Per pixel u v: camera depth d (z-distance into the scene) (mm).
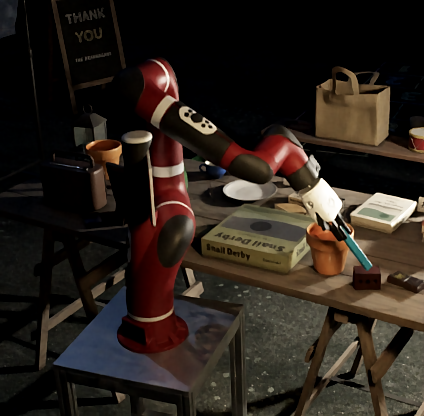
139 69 2140
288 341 3444
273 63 7793
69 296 3859
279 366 3280
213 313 2481
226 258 2528
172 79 2251
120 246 2687
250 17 9365
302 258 2534
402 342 2529
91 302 3000
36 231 4536
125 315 2488
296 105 6517
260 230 2584
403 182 4984
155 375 2197
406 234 2658
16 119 6479
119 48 6683
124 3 10216
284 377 3210
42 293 3099
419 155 4075
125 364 2249
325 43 8511
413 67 7511
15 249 4338
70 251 2927
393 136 4349
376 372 2365
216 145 2058
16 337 3542
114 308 2528
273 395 3106
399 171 5151
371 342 2387
